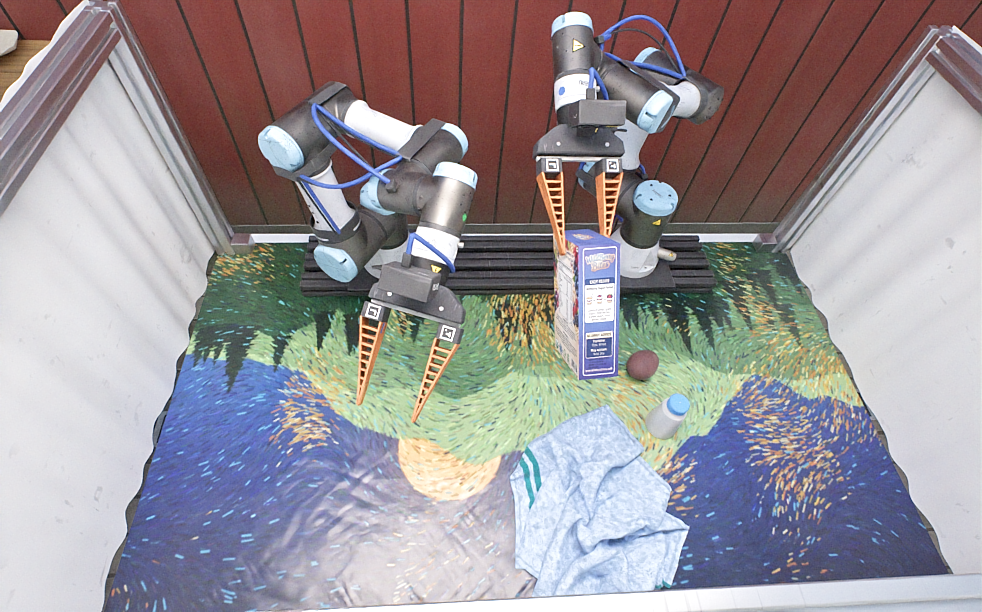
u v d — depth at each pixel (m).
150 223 0.972
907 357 1.004
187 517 0.900
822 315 2.116
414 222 2.126
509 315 1.184
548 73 1.622
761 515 0.957
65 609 0.738
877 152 1.076
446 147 0.810
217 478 0.941
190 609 0.823
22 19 1.401
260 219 2.060
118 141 0.871
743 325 1.204
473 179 0.734
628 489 0.957
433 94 1.658
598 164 0.794
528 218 2.148
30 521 0.685
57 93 0.673
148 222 0.967
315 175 0.854
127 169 0.894
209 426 0.996
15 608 0.652
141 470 0.936
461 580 0.868
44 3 1.372
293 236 1.288
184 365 1.067
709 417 1.065
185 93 1.604
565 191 2.036
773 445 1.038
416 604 0.357
